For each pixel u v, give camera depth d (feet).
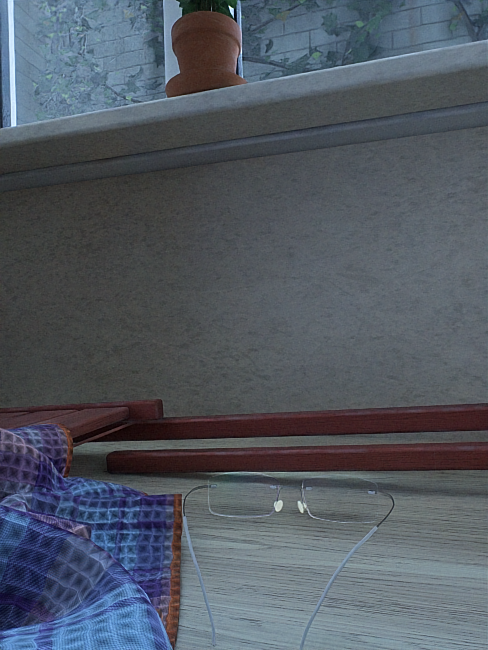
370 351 1.924
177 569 0.872
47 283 2.357
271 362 2.038
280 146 1.944
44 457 1.008
